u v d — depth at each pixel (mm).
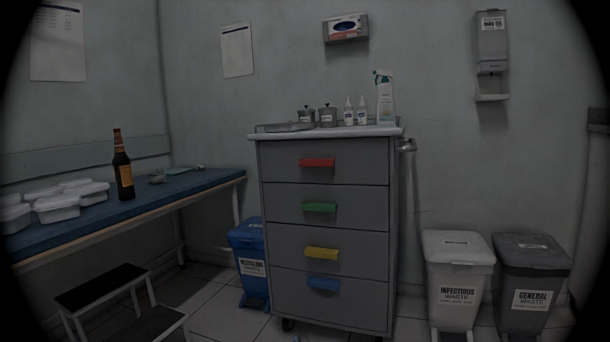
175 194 1124
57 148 1164
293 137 969
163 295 1535
